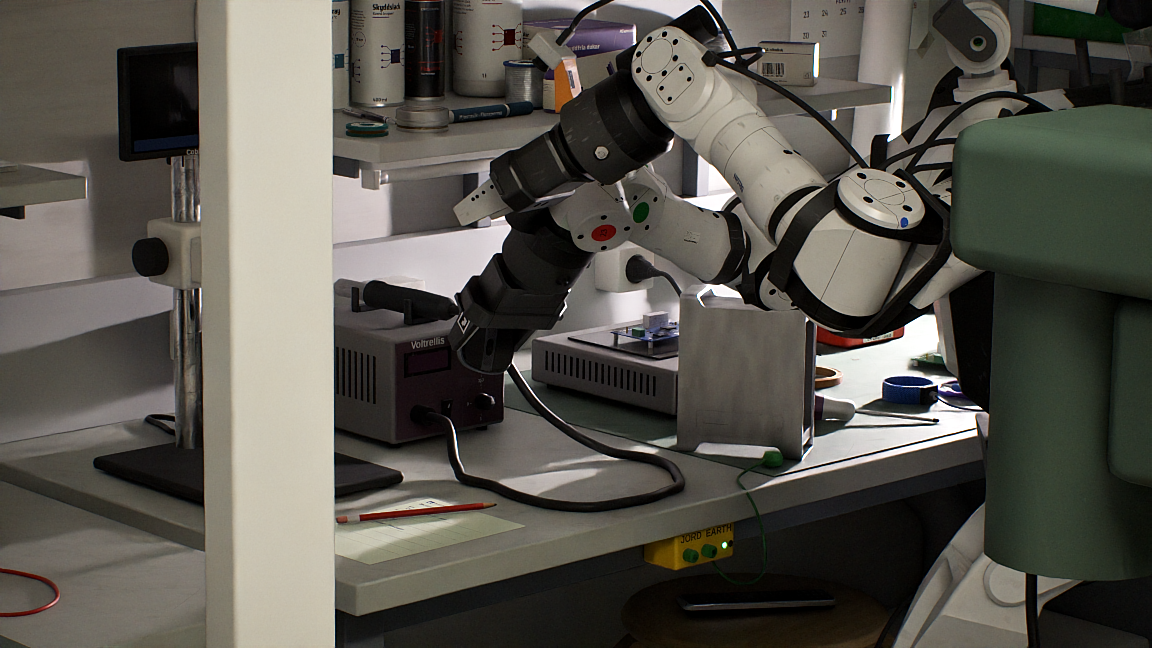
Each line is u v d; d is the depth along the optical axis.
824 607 3.658
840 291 2.522
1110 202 1.467
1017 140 1.510
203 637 2.654
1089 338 1.524
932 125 2.980
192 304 3.179
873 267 2.505
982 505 3.095
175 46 3.100
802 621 3.612
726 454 3.280
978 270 2.583
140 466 3.133
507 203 2.720
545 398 3.543
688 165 4.011
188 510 3.028
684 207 3.069
